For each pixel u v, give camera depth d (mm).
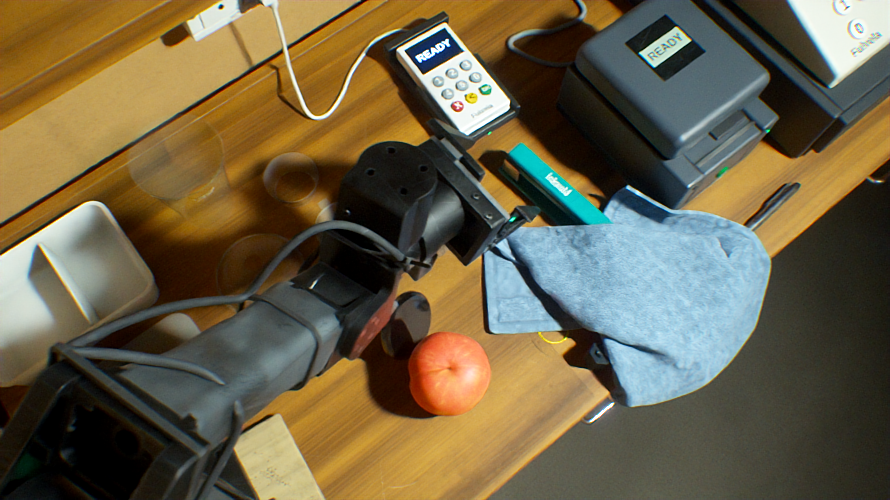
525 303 828
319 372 549
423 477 768
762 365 1745
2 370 774
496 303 828
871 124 920
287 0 855
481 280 844
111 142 847
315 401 794
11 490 383
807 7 793
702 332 795
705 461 1667
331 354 550
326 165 892
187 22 726
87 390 365
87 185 825
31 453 385
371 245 571
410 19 968
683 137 754
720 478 1655
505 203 877
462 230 672
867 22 809
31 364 803
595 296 795
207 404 395
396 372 806
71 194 821
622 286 795
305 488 750
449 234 651
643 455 1671
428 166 566
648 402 806
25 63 423
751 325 894
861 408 1713
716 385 1728
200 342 440
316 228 501
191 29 737
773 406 1712
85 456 388
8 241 808
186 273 843
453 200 647
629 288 793
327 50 917
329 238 573
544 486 1645
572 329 815
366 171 554
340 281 567
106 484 387
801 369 1743
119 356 385
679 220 852
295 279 542
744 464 1666
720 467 1663
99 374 366
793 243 1854
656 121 762
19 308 825
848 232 1866
